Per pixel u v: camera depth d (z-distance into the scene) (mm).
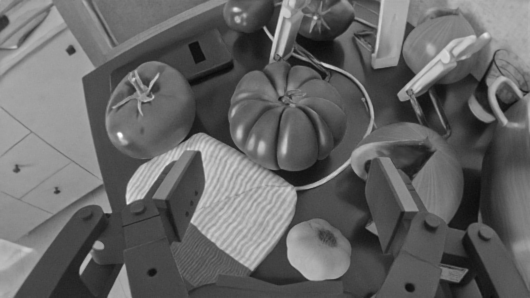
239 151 244
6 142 634
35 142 715
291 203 212
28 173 777
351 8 259
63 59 595
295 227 178
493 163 139
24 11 623
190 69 287
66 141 800
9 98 554
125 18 983
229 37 322
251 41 315
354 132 243
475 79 264
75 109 736
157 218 76
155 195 87
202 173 121
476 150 222
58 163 843
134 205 78
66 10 323
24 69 534
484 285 51
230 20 287
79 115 762
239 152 226
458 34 201
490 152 146
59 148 800
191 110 223
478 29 233
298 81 204
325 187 221
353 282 183
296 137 179
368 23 314
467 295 63
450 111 246
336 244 170
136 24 1035
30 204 887
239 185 214
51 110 679
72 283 58
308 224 182
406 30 310
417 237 66
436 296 168
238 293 55
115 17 951
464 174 212
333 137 194
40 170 807
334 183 222
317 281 59
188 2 1096
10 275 967
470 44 147
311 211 213
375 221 101
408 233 67
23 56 500
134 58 323
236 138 199
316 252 161
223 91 280
